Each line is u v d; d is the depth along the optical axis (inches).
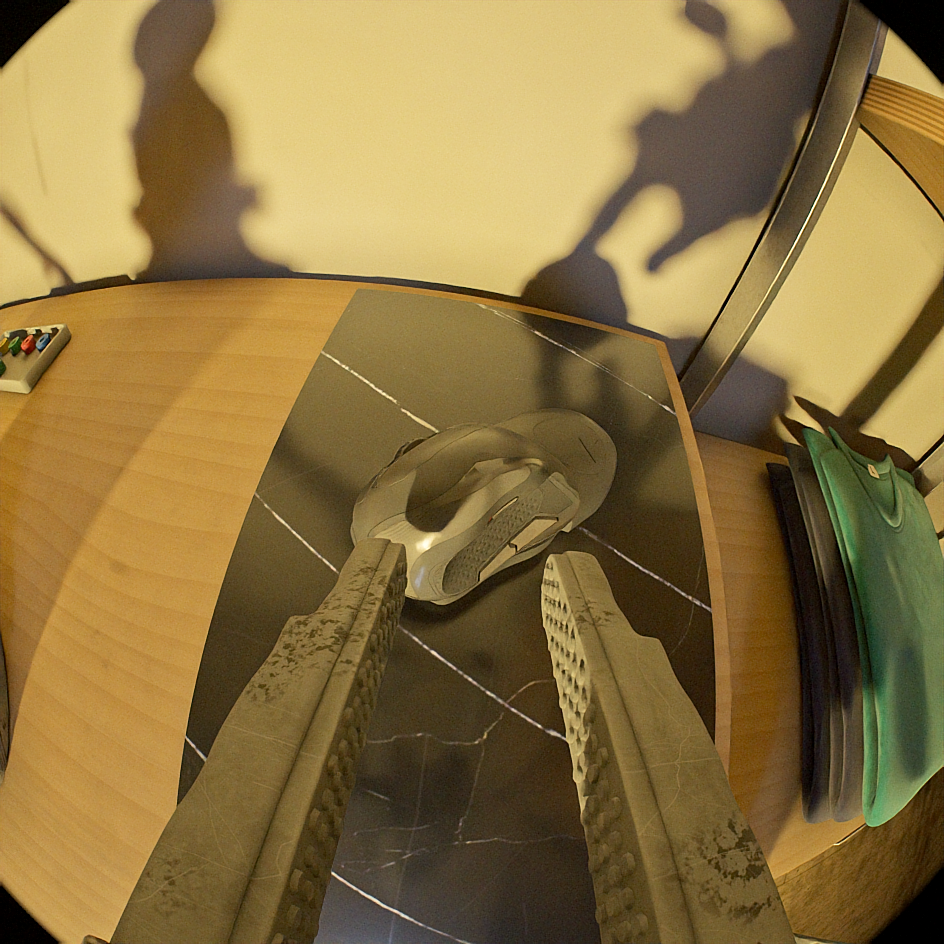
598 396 9.05
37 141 4.16
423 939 2.98
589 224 8.90
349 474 7.15
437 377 8.70
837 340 9.41
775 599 10.20
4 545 4.87
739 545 11.16
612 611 2.75
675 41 4.09
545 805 4.51
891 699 4.97
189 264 10.40
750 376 11.81
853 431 12.44
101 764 3.49
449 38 5.07
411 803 4.38
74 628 4.64
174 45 3.81
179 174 7.56
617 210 8.39
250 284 10.34
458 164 7.98
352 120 6.96
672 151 6.64
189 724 4.38
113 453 6.72
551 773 4.80
